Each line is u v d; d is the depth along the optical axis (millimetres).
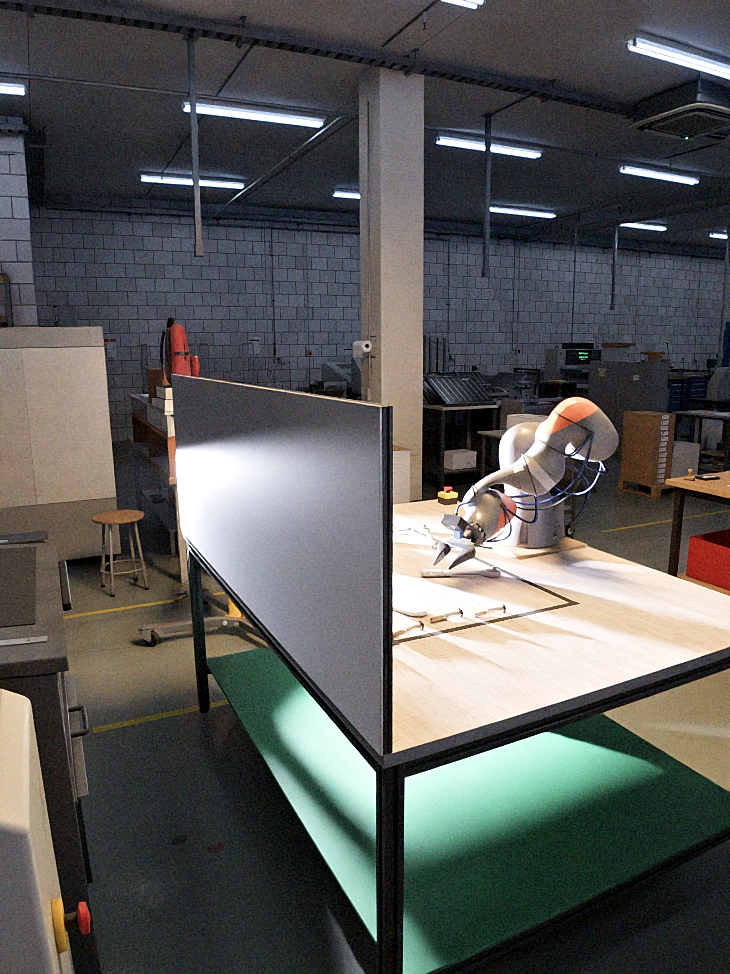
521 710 1391
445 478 8154
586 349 13153
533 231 14610
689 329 17192
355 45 5507
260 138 8029
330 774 2130
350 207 12191
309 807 1972
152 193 10778
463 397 7213
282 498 1589
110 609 4124
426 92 6587
